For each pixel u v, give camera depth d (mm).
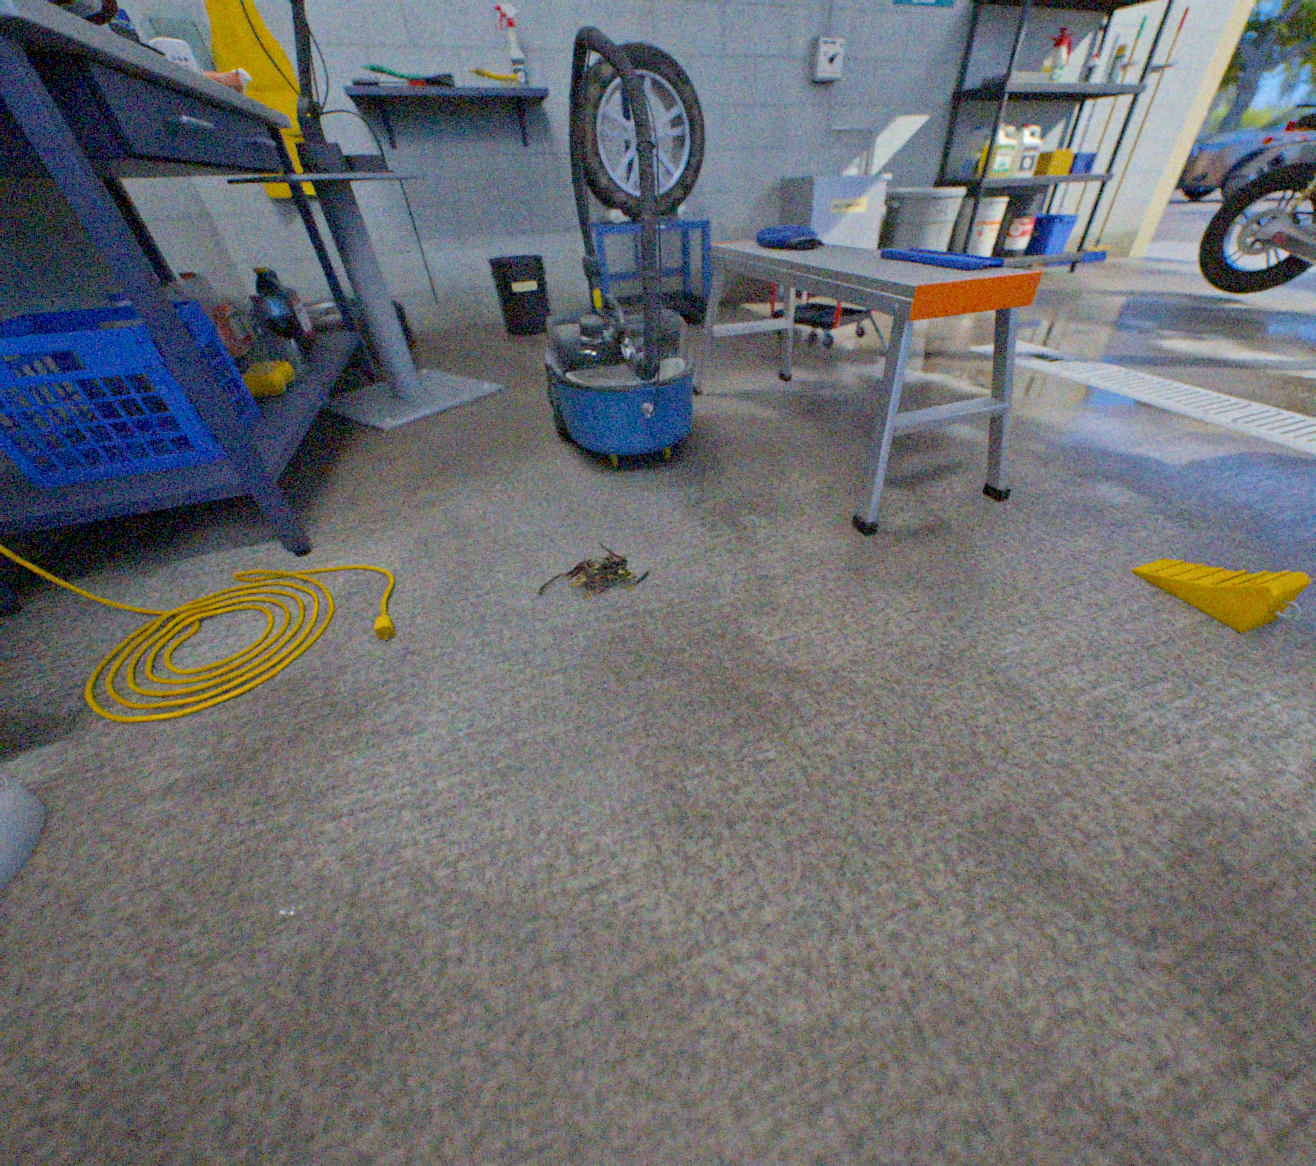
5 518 977
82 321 1175
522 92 2461
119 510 1023
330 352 1931
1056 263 4320
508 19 2446
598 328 1283
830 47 2953
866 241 3298
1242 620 904
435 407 1961
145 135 956
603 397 1320
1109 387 1921
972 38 3200
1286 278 2870
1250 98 15151
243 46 2232
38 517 984
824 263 1242
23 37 745
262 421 1357
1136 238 4589
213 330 1263
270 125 1748
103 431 1267
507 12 2430
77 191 777
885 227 3475
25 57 715
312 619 1008
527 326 2896
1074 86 3201
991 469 1285
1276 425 1600
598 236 2639
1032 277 1031
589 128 2442
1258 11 14665
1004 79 3158
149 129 975
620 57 1000
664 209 2741
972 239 3674
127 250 829
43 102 727
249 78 1561
